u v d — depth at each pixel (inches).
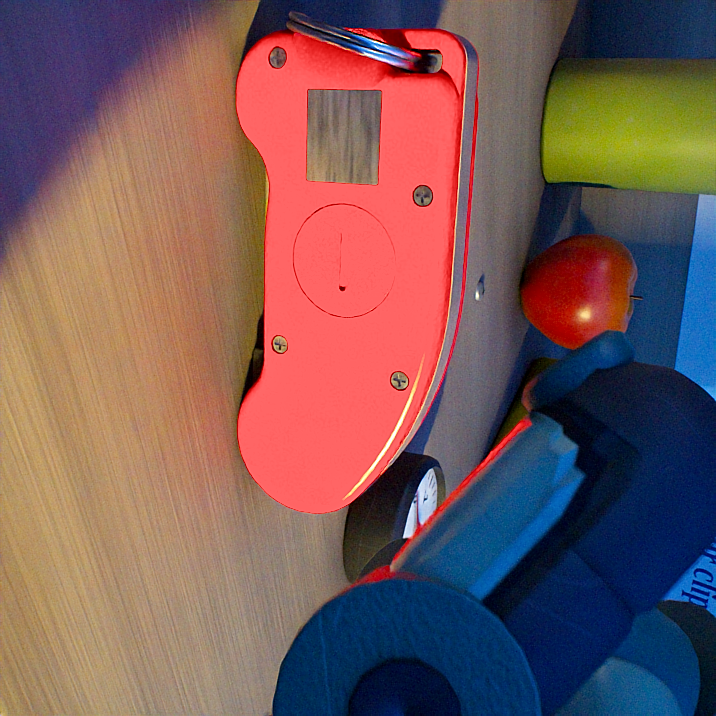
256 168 8.04
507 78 15.70
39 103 5.47
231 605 8.90
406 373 7.37
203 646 8.48
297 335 7.75
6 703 6.02
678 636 2.55
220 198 7.55
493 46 14.57
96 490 6.58
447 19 12.25
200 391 7.73
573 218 24.50
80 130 5.84
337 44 6.62
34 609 6.14
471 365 16.44
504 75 15.48
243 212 7.94
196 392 7.67
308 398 7.87
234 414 8.35
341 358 7.61
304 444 8.01
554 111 18.62
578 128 18.47
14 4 5.17
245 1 7.44
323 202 7.32
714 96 17.31
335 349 7.62
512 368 19.94
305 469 8.08
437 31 6.67
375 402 7.57
